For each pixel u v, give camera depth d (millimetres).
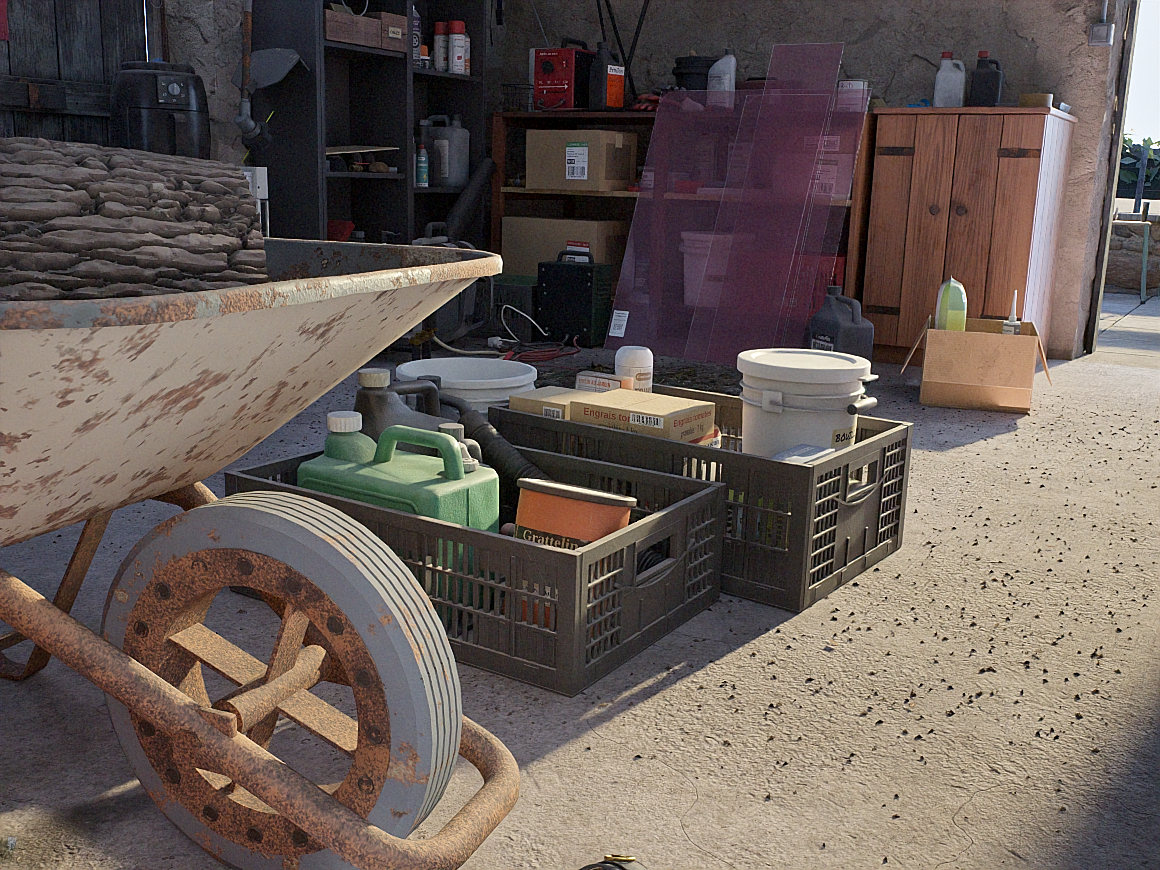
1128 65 4167
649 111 4310
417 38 4235
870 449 1770
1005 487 2380
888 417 3066
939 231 3794
